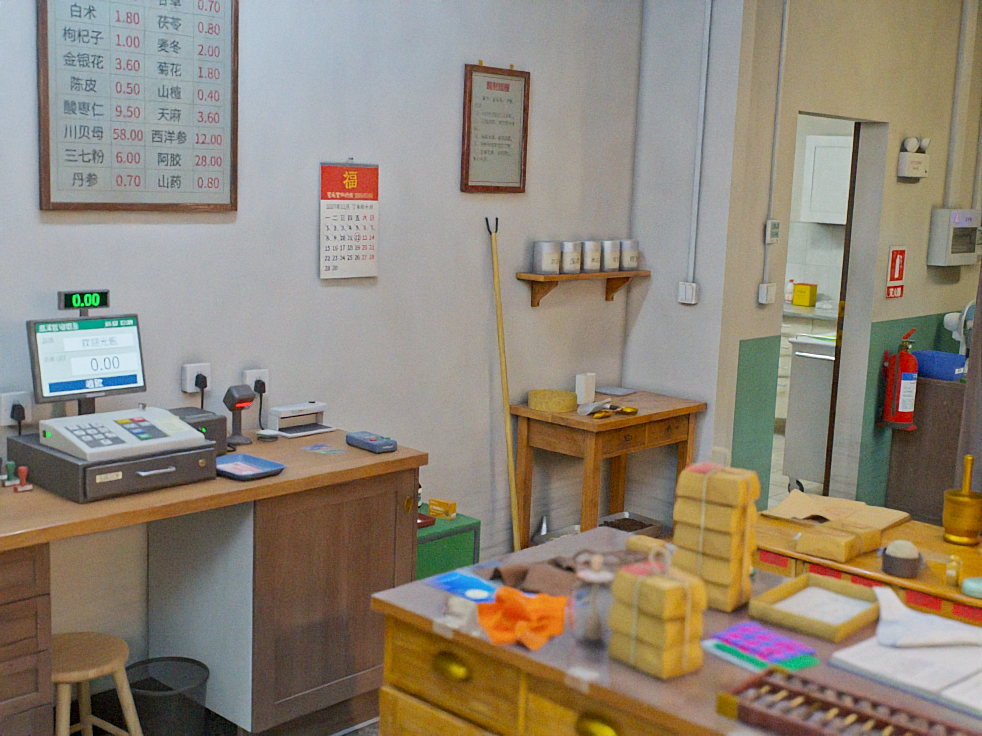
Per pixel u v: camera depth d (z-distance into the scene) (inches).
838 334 249.95
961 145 261.05
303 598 141.40
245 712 139.15
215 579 140.92
